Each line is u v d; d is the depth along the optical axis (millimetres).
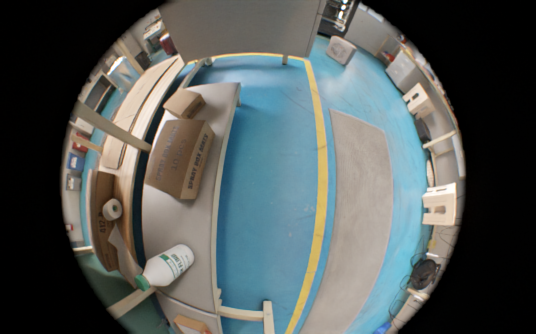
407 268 385
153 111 367
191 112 359
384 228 460
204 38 192
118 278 192
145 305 202
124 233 281
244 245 457
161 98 385
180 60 436
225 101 395
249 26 169
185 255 275
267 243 459
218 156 363
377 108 592
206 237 326
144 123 356
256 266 443
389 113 598
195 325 220
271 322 260
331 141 528
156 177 265
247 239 461
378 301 355
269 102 554
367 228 462
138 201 469
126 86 525
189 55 250
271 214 477
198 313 267
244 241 459
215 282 325
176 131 285
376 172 506
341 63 648
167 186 262
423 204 480
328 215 477
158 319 214
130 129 346
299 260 448
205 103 391
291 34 191
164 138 283
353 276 421
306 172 503
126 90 577
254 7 94
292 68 612
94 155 518
